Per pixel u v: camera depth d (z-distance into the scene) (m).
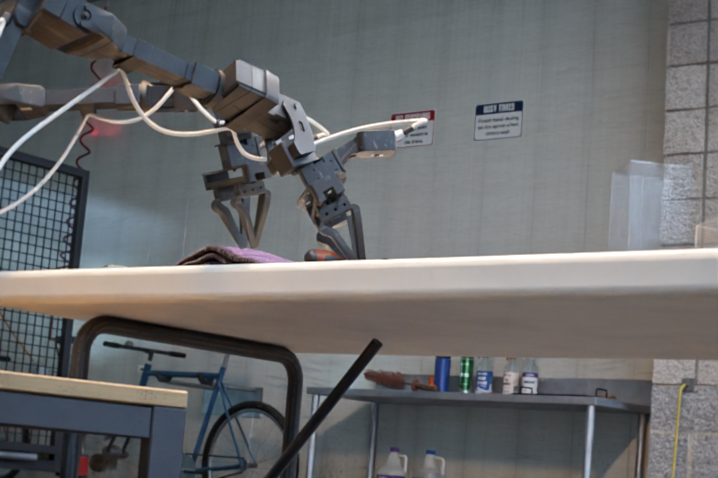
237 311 1.727
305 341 2.080
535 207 7.024
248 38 8.516
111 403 1.267
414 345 1.996
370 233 7.652
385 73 7.788
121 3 9.342
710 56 6.108
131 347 7.921
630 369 6.534
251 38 8.499
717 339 1.609
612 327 1.568
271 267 1.595
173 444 1.285
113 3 9.396
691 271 1.270
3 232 9.706
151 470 1.273
